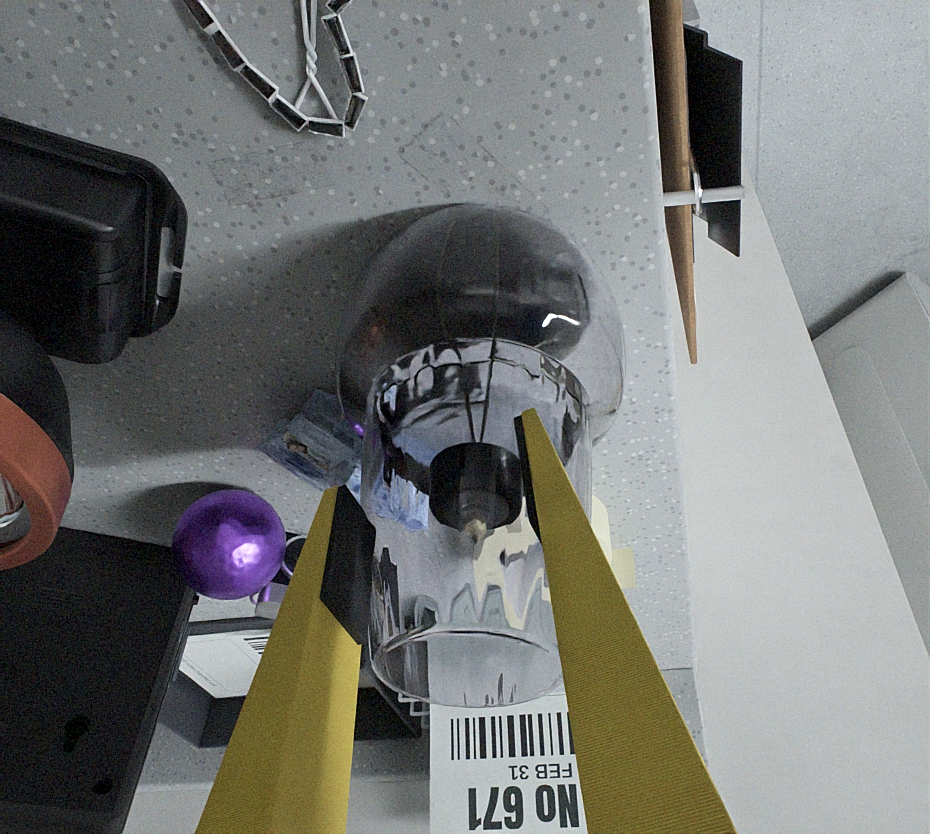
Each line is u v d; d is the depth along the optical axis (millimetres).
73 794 253
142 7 169
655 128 188
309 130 186
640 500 306
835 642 428
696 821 79
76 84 183
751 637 442
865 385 1252
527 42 172
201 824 106
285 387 262
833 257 1302
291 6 168
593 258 217
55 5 169
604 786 86
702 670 436
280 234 214
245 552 282
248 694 123
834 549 463
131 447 290
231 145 194
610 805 84
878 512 1144
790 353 568
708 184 338
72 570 317
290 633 131
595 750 90
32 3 169
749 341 586
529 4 166
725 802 391
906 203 1219
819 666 422
